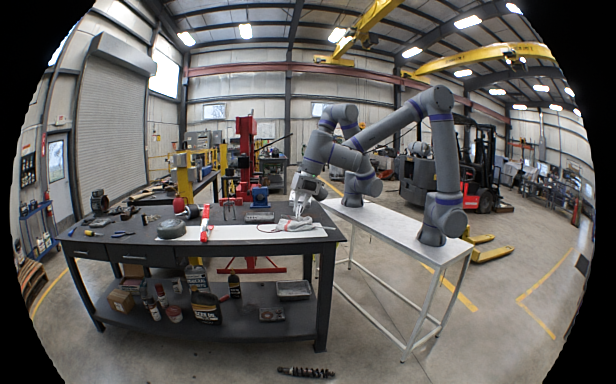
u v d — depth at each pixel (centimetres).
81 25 121.5
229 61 982.4
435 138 95.3
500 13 254.6
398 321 168.1
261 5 640.8
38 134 151.3
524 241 288.5
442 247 119.1
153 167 758.8
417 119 104.8
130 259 104.2
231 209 159.4
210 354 132.1
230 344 144.7
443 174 97.5
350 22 788.4
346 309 188.4
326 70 991.4
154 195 200.0
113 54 310.6
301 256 282.1
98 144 392.1
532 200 666.8
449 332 144.2
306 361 134.4
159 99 759.1
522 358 82.1
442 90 82.7
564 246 229.4
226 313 151.3
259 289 183.1
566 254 198.3
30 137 120.7
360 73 1014.7
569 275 139.6
